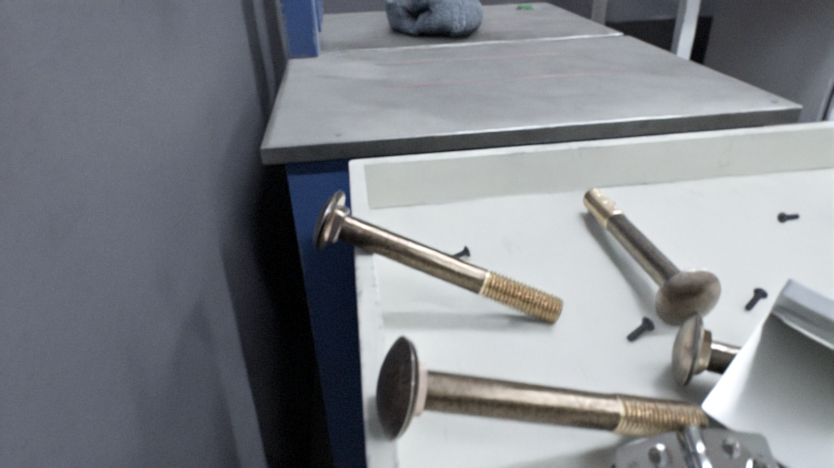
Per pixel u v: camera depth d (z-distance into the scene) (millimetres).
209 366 531
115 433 331
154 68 456
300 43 909
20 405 246
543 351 334
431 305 376
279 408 878
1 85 254
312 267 669
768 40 1992
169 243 453
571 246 436
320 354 736
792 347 287
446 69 827
